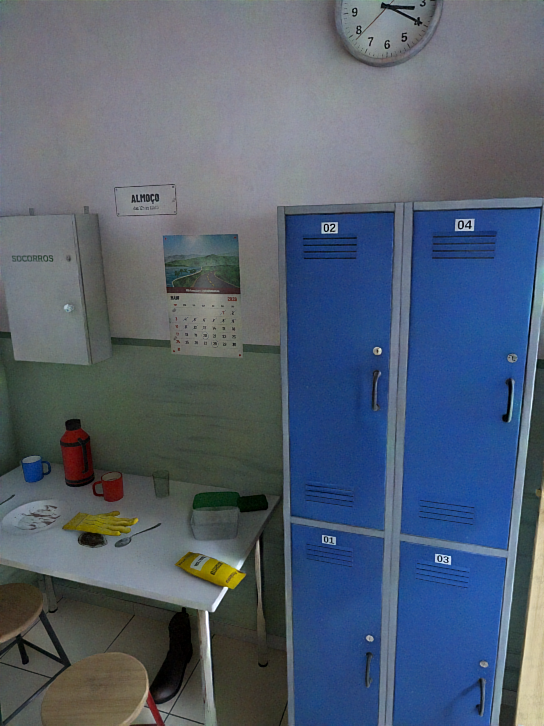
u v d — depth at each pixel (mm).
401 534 1413
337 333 1332
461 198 1576
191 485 2108
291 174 1719
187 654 2157
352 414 1373
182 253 1911
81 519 1849
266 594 2172
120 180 1920
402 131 1582
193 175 1827
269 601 2176
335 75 1603
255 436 2004
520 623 1849
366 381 1339
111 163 1915
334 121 1637
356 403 1362
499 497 1303
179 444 2126
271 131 1705
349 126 1626
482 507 1323
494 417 1259
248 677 2088
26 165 2032
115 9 1770
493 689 1451
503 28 1439
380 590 1476
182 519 1867
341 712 1626
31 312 2010
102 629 2357
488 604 1383
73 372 2208
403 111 1568
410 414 1323
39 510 1939
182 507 1946
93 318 1991
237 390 1980
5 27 1916
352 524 1453
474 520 1338
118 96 1843
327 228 1275
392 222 1224
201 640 1555
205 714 1627
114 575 1577
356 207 1242
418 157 1586
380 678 1549
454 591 1405
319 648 1593
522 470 1269
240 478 2073
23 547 1727
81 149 1940
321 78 1618
